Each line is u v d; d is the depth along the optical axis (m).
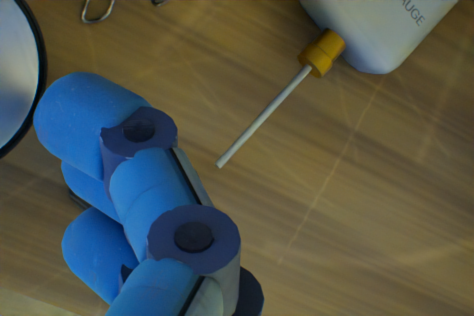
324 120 0.266
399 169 0.278
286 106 0.261
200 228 0.136
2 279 0.238
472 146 0.286
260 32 0.254
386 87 0.272
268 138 0.260
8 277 0.238
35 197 0.238
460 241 0.290
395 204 0.279
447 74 0.279
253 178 0.260
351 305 0.279
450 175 0.285
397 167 0.277
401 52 0.250
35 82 0.183
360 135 0.271
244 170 0.259
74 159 0.155
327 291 0.275
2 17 0.178
